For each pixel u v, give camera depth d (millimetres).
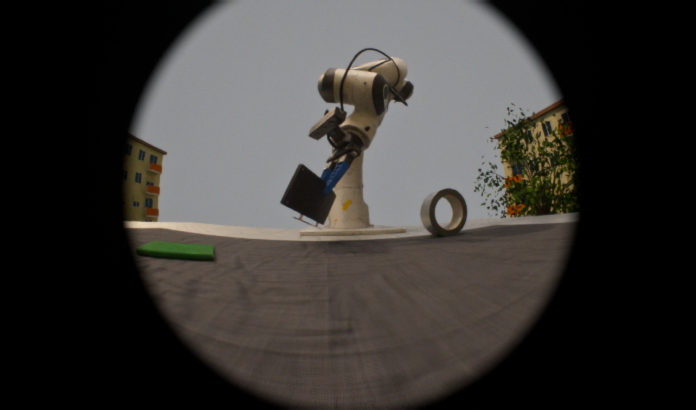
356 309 100
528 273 96
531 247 161
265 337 63
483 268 141
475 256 190
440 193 406
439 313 83
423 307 94
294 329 74
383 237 491
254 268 175
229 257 206
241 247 288
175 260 140
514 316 55
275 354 52
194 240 285
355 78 419
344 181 704
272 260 220
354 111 485
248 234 512
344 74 418
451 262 184
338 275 172
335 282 152
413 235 494
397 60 574
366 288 136
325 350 59
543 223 323
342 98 450
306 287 137
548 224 284
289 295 118
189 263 145
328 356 55
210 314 69
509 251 174
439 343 56
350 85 425
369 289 134
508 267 124
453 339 56
